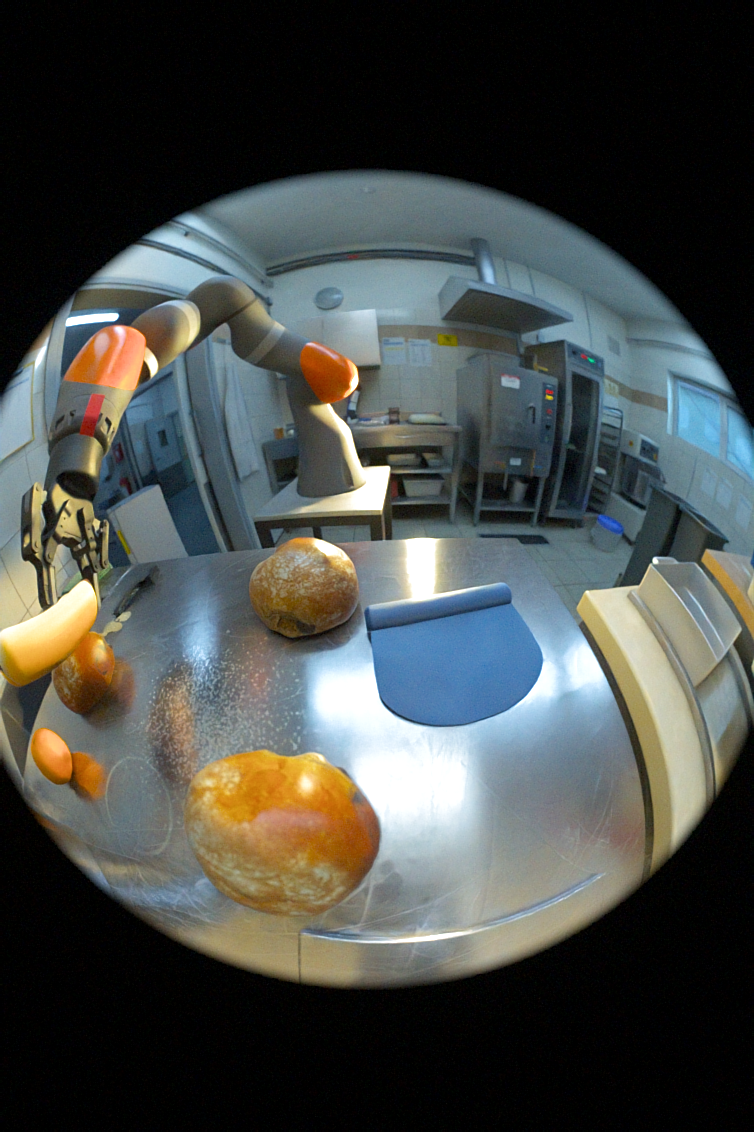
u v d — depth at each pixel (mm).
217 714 151
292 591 187
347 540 2100
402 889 59
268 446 1782
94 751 94
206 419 1152
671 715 130
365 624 217
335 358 497
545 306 721
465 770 115
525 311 896
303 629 198
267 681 176
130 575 328
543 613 204
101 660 152
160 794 90
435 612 197
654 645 226
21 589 195
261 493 1884
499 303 900
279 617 197
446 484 2622
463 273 1047
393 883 63
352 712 155
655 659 208
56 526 91
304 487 746
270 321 360
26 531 58
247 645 205
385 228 585
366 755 131
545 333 1331
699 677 116
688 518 500
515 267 798
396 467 2069
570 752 105
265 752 104
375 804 105
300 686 172
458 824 89
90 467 122
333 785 88
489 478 2532
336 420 680
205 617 235
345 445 699
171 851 56
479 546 300
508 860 61
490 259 707
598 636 310
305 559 196
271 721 150
